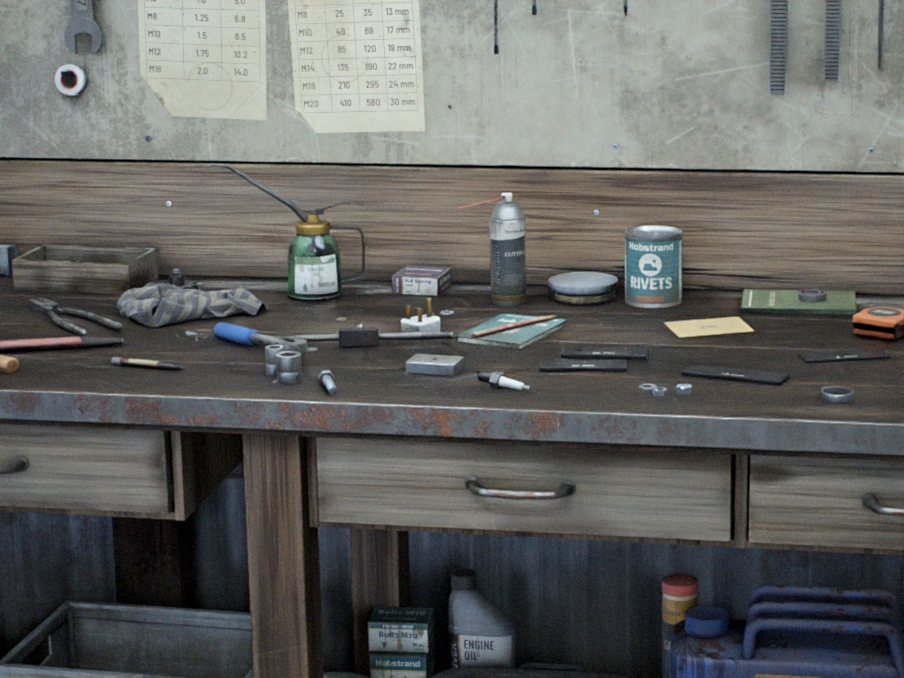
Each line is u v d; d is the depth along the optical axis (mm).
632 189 3576
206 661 3707
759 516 2994
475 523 3077
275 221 3708
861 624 3258
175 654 3717
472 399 3025
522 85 3574
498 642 3618
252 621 3174
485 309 3505
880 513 2920
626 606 3944
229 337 3323
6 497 3208
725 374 3096
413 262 3678
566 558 3948
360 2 3591
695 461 2993
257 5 3626
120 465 3161
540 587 3965
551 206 3609
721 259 3576
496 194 3622
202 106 3686
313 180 3677
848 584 3854
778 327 3358
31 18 3708
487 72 3580
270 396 3059
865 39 3451
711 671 3303
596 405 2986
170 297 3472
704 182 3551
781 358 3193
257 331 3400
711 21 3490
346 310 3512
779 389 3042
